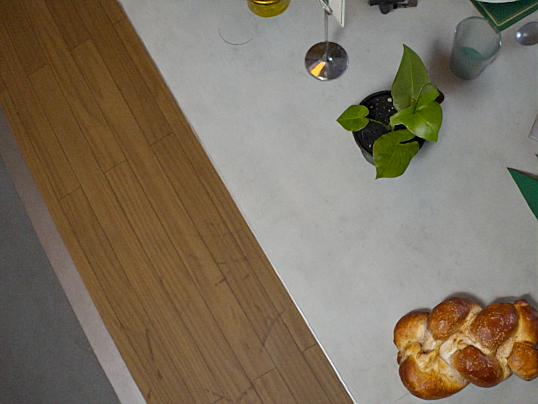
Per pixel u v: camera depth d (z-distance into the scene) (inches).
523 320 34.86
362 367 36.98
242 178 40.17
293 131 40.61
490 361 33.85
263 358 66.00
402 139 34.81
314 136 40.43
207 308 67.65
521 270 37.48
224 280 68.19
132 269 69.24
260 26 42.50
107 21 76.56
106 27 76.38
